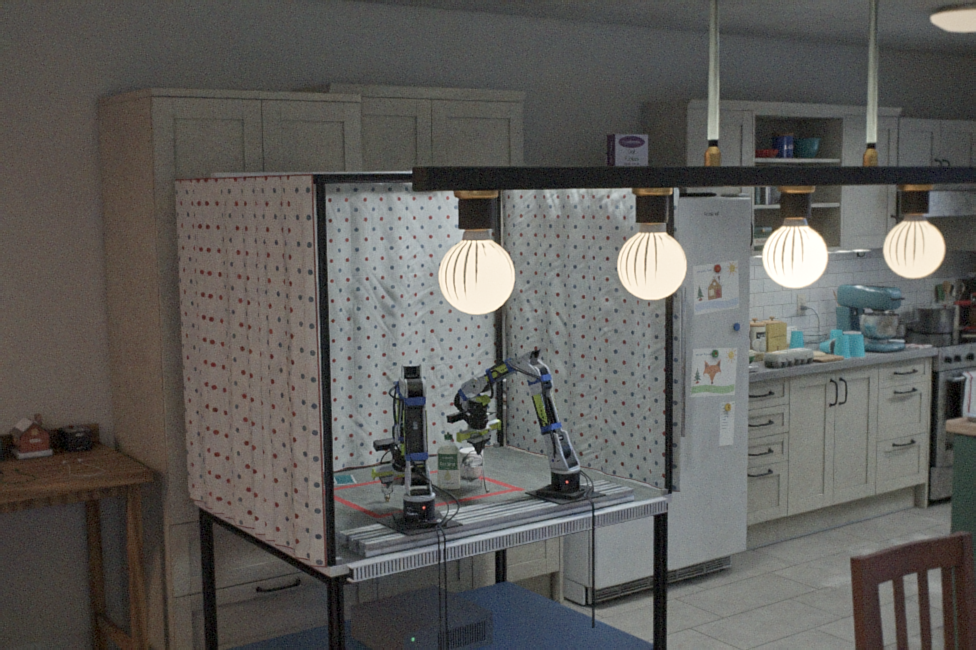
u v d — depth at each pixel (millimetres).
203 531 4090
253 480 3617
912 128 6747
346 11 5082
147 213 4154
